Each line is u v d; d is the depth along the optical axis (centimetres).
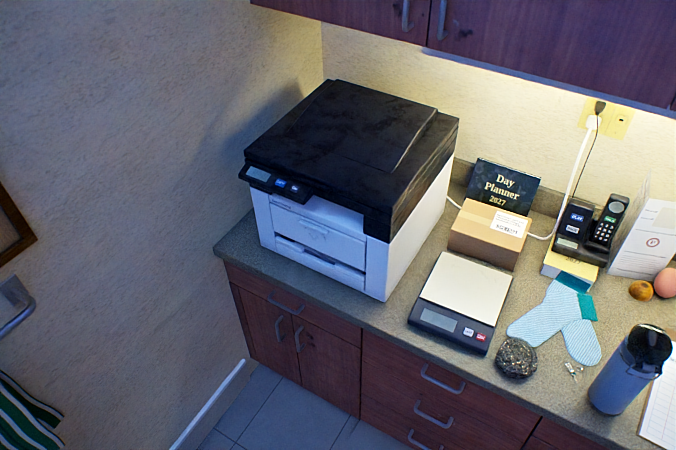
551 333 122.7
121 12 92.5
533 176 144.7
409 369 134.6
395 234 115.1
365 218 112.4
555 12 85.6
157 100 107.7
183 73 111.4
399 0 99.0
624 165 131.0
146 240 120.2
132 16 94.8
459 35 97.1
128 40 96.0
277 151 119.9
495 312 121.5
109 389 127.7
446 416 140.7
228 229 149.0
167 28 103.1
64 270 102.2
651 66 83.1
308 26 147.2
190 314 147.5
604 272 136.2
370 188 110.3
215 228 143.1
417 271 137.3
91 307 112.4
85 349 115.3
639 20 79.8
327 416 186.6
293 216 125.9
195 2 107.0
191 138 121.2
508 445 133.0
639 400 110.9
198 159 126.1
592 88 90.4
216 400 178.7
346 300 130.9
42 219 93.6
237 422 185.4
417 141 121.6
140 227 116.9
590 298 129.8
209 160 130.0
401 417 156.4
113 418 133.2
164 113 110.8
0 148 82.1
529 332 123.0
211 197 136.3
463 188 160.7
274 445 179.4
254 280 149.0
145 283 125.4
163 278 130.8
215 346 166.9
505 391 113.4
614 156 130.9
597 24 83.4
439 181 134.1
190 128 119.6
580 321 125.0
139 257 120.2
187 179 125.2
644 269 131.6
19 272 93.3
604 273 136.0
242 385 193.1
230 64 123.8
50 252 97.8
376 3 101.9
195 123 120.5
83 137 95.1
